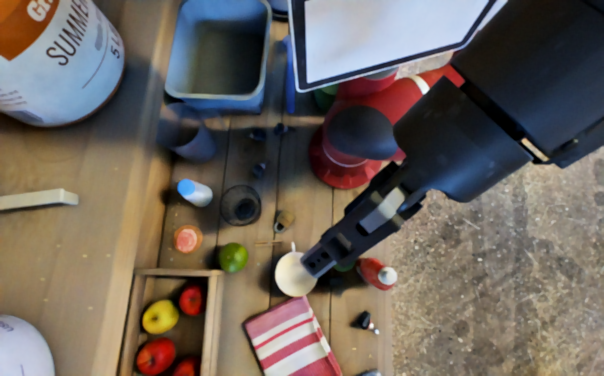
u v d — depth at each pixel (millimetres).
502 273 1565
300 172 798
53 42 228
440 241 1617
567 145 152
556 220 1617
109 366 261
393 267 1595
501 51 142
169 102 795
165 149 783
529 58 134
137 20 324
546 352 1470
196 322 710
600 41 120
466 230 1625
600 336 1477
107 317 256
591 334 1480
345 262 189
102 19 278
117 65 292
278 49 892
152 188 728
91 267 263
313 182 790
